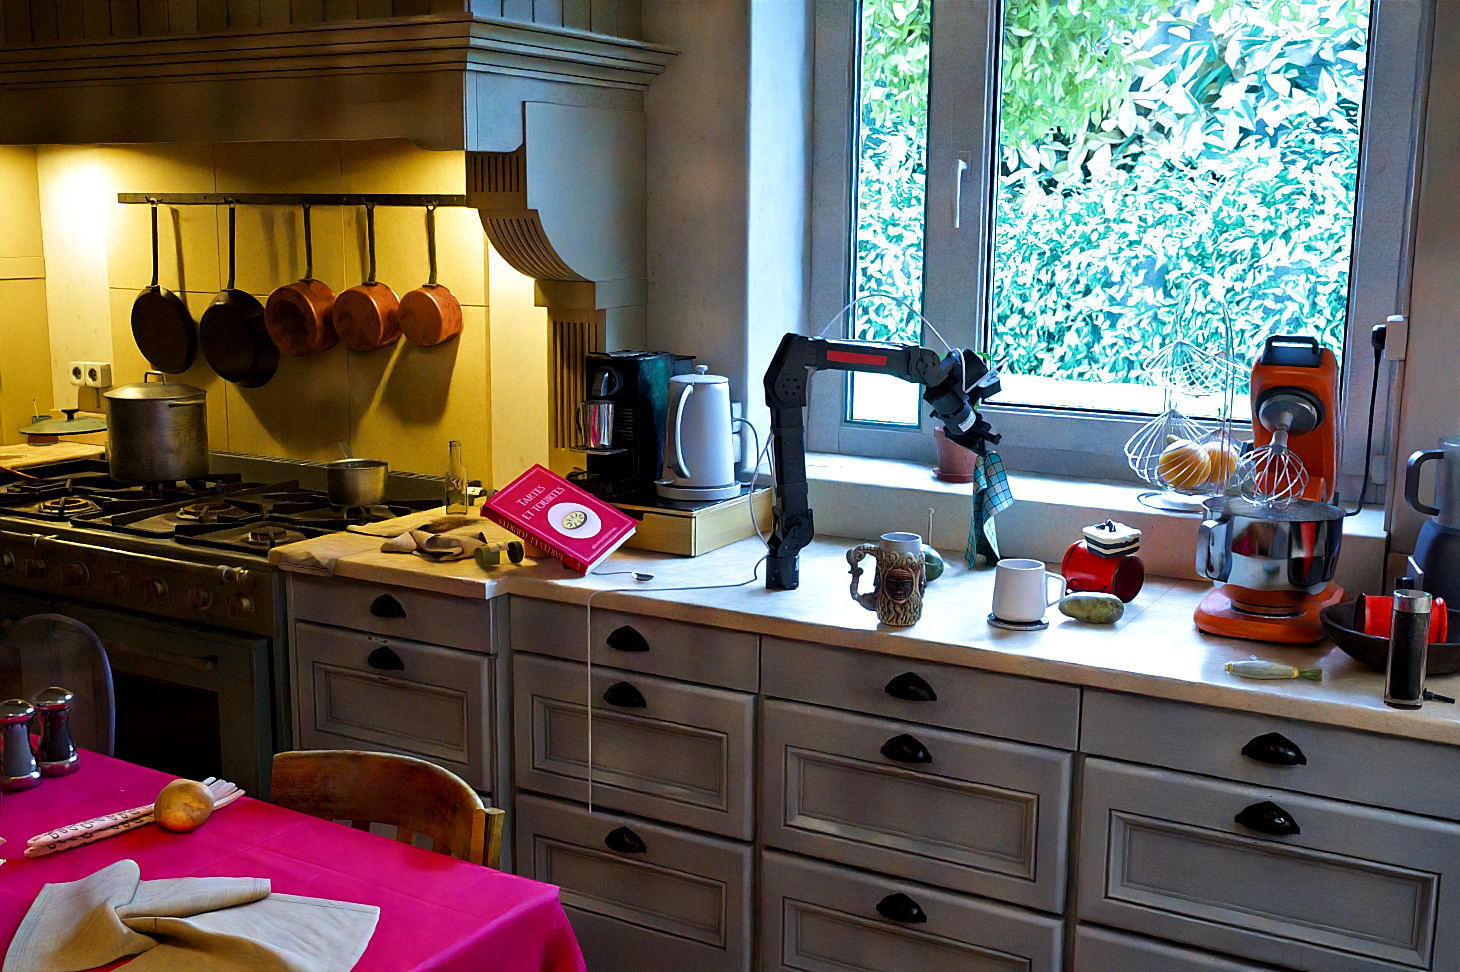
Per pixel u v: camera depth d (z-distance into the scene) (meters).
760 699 2.703
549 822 2.945
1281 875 2.289
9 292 4.314
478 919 1.828
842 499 3.231
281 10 3.040
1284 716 2.224
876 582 2.566
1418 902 2.195
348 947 1.750
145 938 1.746
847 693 2.594
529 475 3.027
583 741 2.898
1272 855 2.287
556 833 2.941
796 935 2.725
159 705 3.641
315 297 3.778
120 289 4.235
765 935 2.739
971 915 2.532
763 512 3.278
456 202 3.615
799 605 2.692
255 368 3.950
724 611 2.667
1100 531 2.712
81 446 4.365
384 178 3.717
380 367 3.814
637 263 3.376
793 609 2.665
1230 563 2.479
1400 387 2.705
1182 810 2.329
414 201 3.676
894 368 2.776
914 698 2.511
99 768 2.305
